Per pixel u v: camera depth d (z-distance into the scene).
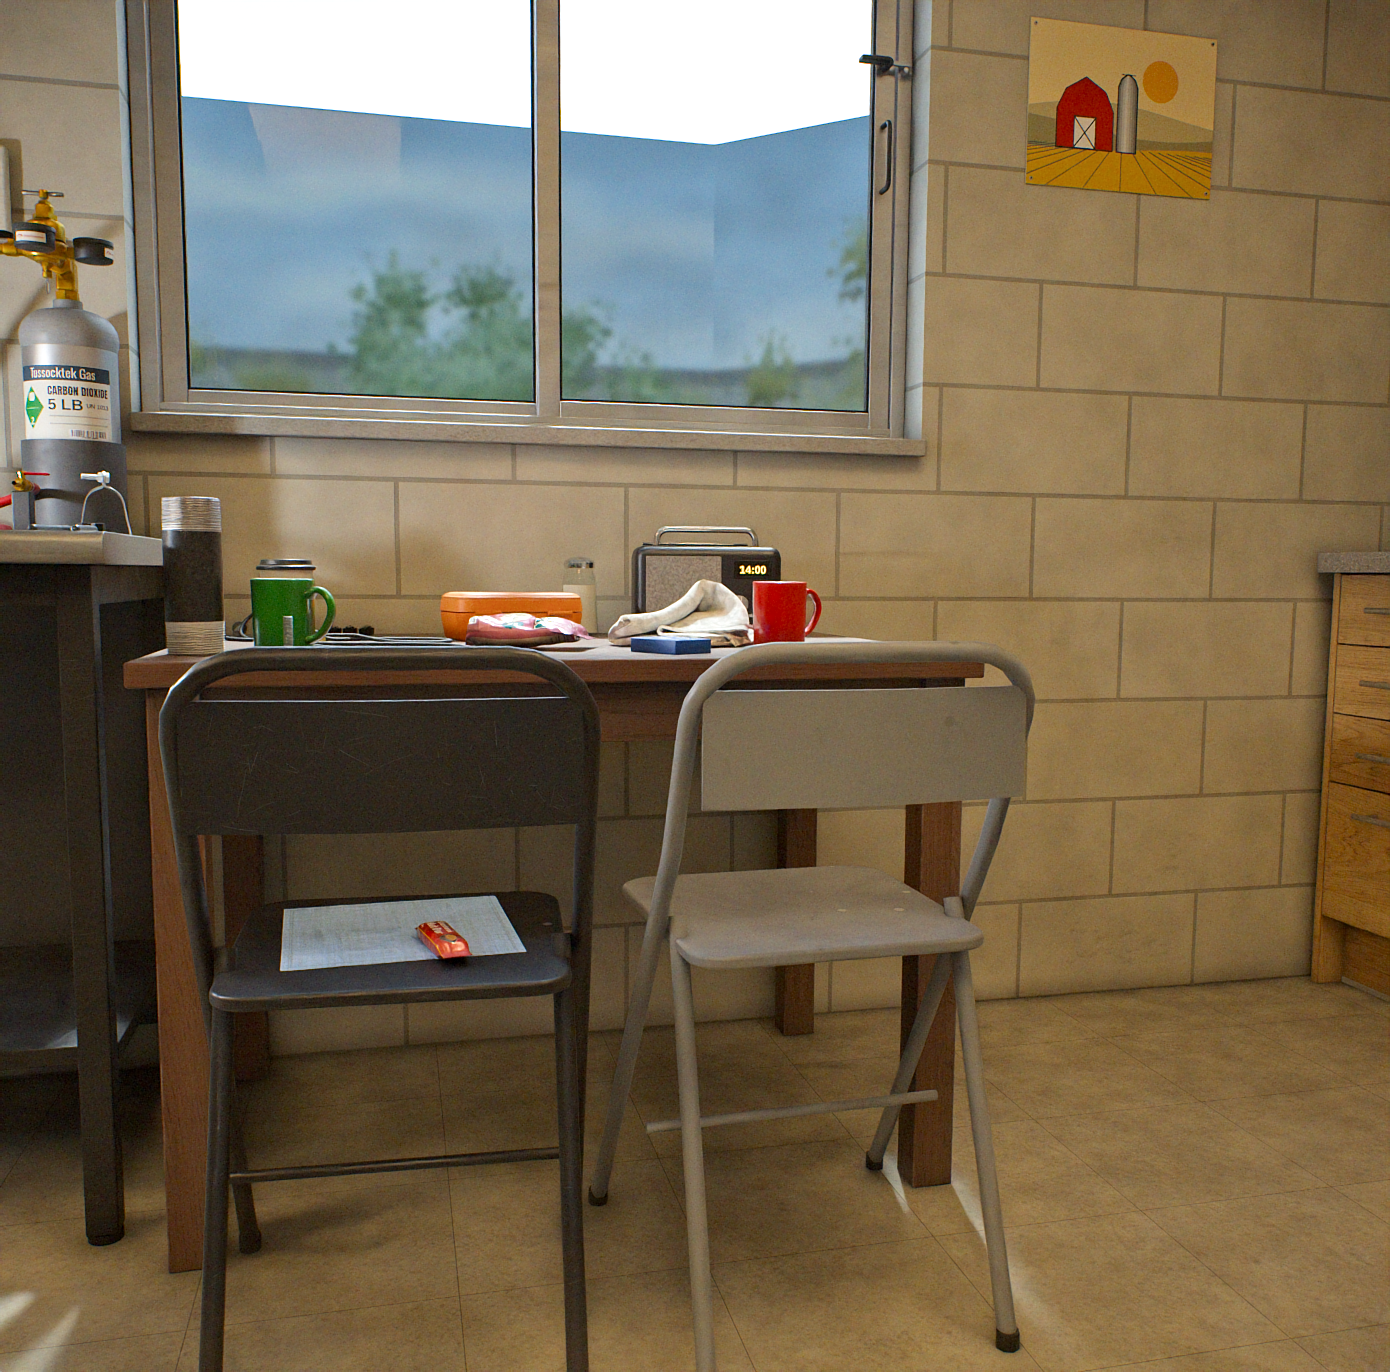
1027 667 2.569
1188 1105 2.114
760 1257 1.632
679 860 1.385
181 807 1.155
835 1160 1.904
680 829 1.361
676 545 2.289
